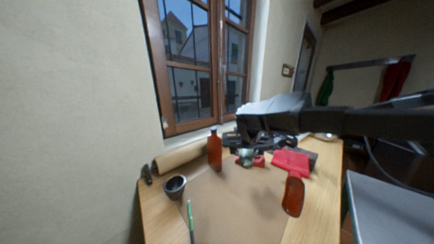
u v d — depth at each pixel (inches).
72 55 12.13
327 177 18.95
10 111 10.66
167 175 19.33
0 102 10.31
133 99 16.18
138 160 18.26
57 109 12.22
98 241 17.10
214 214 13.24
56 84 11.87
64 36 11.62
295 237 11.33
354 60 80.59
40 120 11.72
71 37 11.89
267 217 12.96
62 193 13.72
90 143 14.31
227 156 24.73
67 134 12.99
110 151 15.73
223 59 30.38
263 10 34.81
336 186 17.24
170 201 14.84
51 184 13.04
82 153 14.05
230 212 13.45
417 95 10.02
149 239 11.20
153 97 17.78
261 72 38.72
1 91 10.24
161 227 12.11
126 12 14.08
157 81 20.76
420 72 65.38
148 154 19.07
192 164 22.11
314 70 94.02
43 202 12.96
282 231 11.75
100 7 12.72
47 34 11.04
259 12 35.79
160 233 11.63
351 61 81.61
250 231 11.71
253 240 11.04
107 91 14.32
